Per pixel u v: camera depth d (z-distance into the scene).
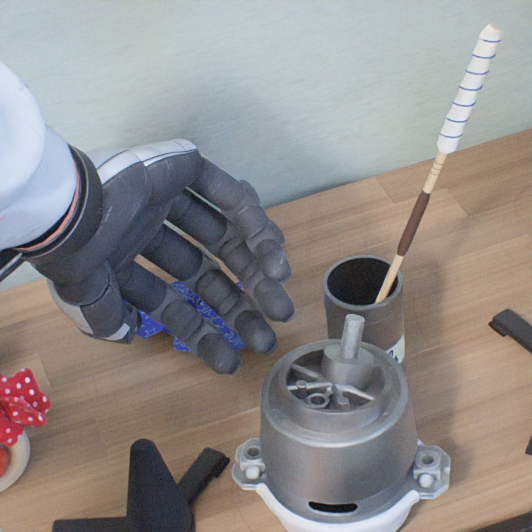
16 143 0.715
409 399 0.945
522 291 1.181
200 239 0.965
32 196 0.748
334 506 0.969
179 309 0.983
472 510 1.023
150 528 1.000
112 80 1.174
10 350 1.183
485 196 1.272
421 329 1.159
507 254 1.215
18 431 1.043
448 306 1.176
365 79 1.261
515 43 1.294
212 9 1.167
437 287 1.193
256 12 1.183
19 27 1.116
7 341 1.191
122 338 0.969
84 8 1.126
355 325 0.939
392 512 0.960
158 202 0.865
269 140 1.264
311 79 1.241
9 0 1.100
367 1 1.214
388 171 1.331
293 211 1.280
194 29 1.172
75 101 1.173
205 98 1.215
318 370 0.969
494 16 1.268
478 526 1.012
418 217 1.020
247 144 1.258
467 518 1.018
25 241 0.775
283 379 0.944
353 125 1.286
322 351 0.972
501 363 1.124
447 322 1.162
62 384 1.150
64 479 1.077
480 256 1.216
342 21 1.217
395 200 1.278
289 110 1.252
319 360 0.975
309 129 1.272
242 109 1.235
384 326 1.037
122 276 0.953
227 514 1.040
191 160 0.896
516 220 1.245
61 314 1.209
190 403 1.123
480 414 1.088
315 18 1.206
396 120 1.299
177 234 0.970
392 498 0.970
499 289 1.185
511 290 1.183
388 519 0.959
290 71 1.229
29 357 1.175
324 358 0.948
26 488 1.073
